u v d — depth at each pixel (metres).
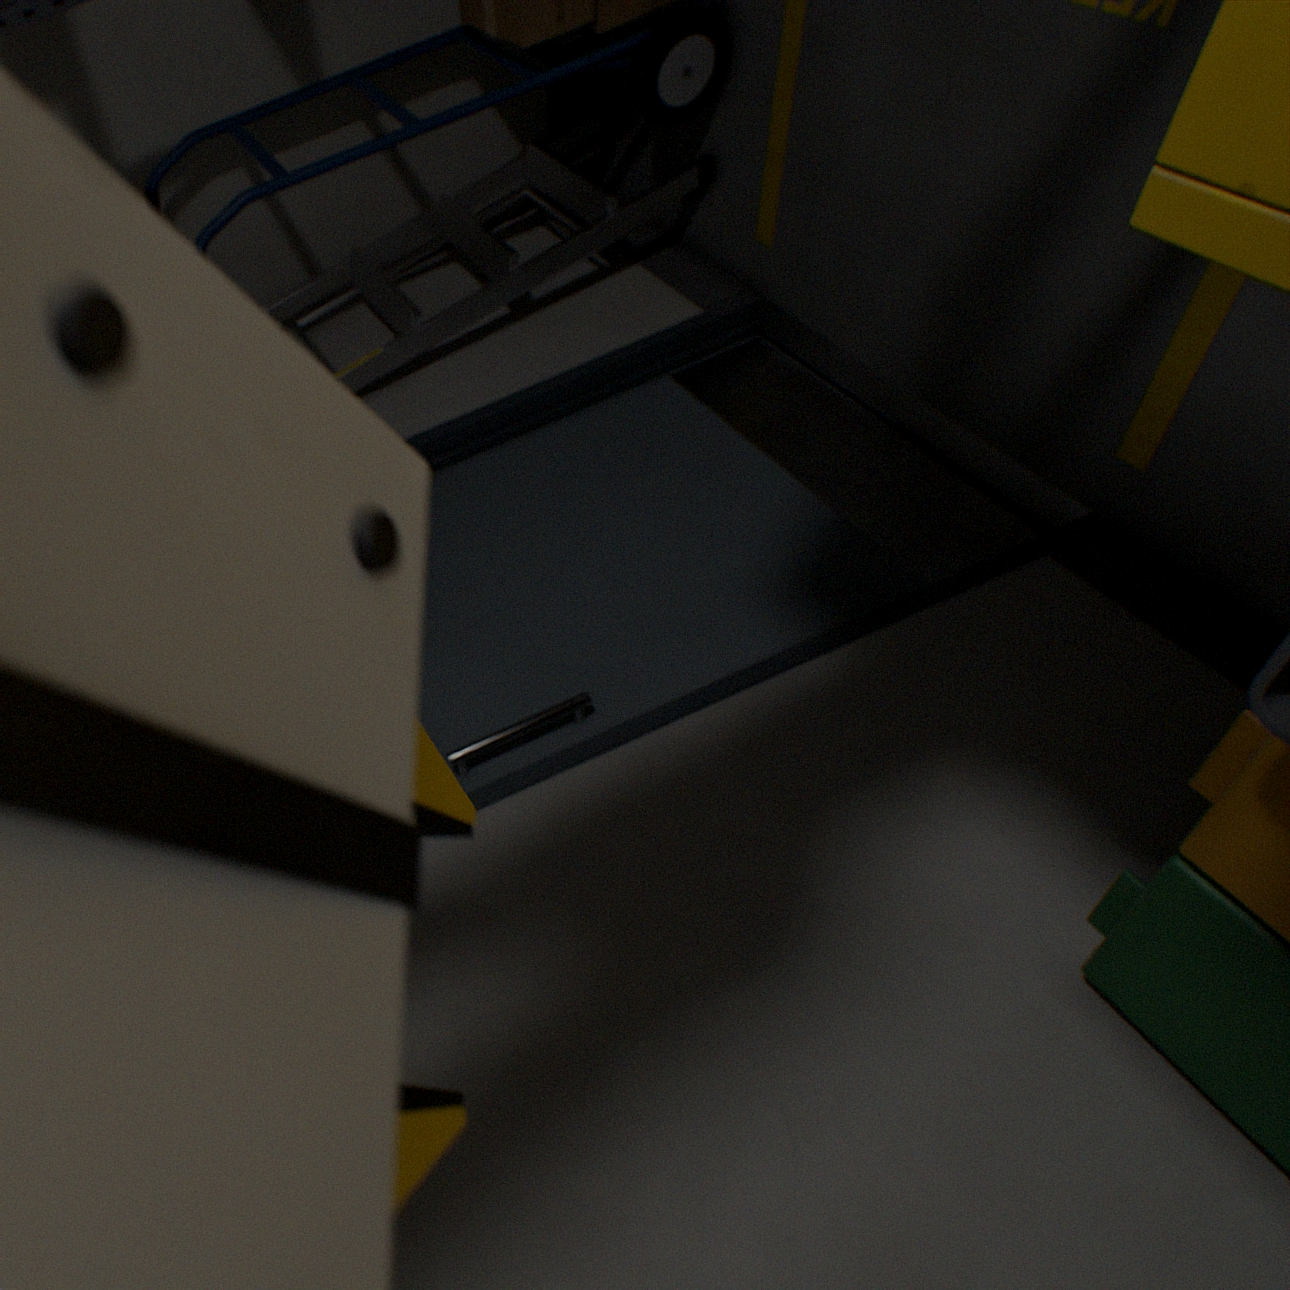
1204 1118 1.242
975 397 1.927
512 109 2.602
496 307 2.400
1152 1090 1.269
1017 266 1.741
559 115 2.649
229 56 2.300
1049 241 1.672
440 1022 1.495
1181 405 1.588
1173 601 1.662
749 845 1.562
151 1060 0.070
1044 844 1.474
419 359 2.490
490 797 1.700
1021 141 1.649
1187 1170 1.215
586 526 2.144
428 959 1.557
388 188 2.625
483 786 1.716
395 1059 0.095
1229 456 1.556
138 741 0.066
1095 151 1.552
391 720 0.099
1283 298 1.411
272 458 0.087
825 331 2.215
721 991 1.440
